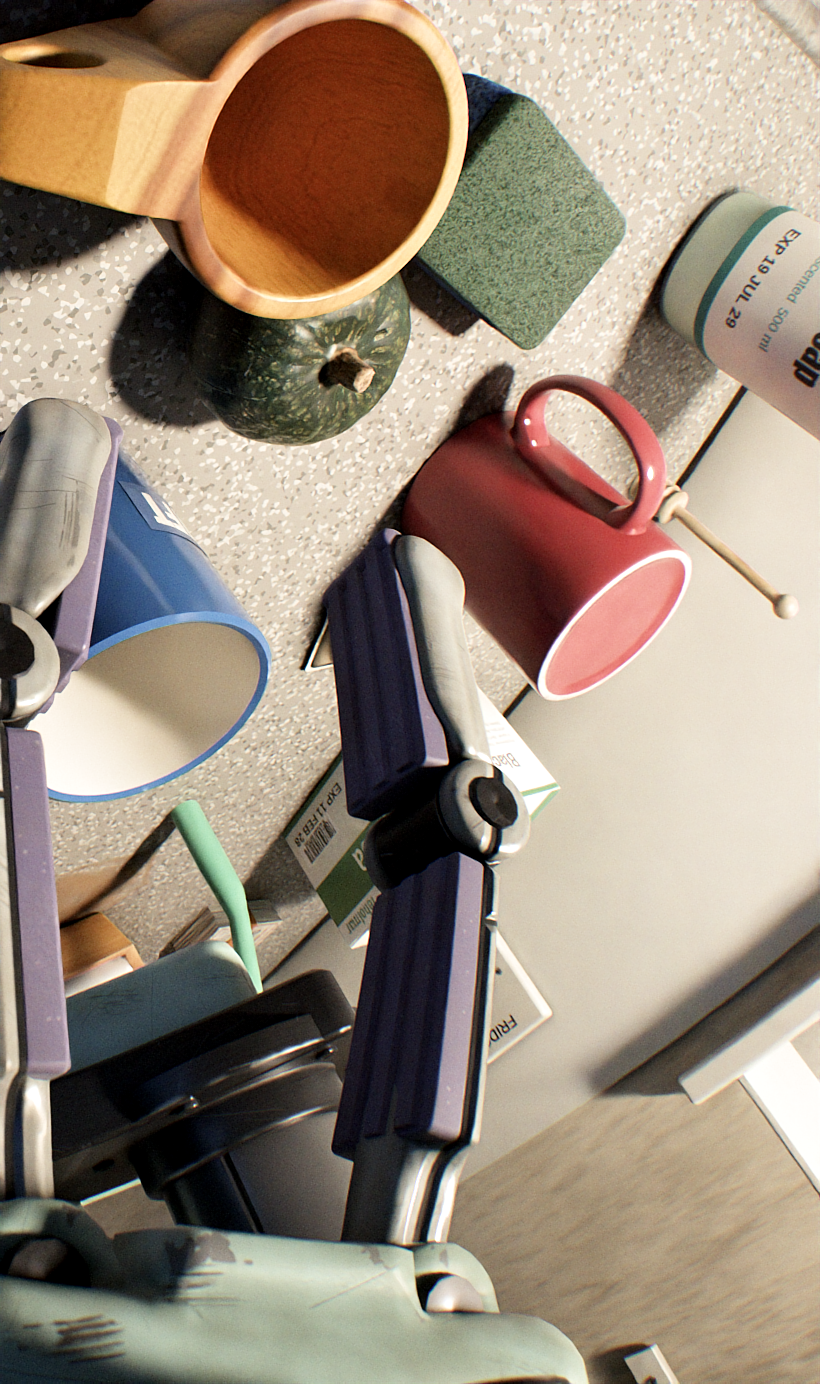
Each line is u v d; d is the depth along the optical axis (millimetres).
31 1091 66
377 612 116
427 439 384
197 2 204
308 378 275
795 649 415
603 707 517
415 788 102
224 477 360
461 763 98
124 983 249
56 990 69
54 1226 56
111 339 306
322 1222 187
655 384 418
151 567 260
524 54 285
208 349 283
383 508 402
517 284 305
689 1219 400
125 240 286
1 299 285
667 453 458
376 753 106
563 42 286
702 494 473
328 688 477
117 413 325
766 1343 338
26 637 89
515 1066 525
